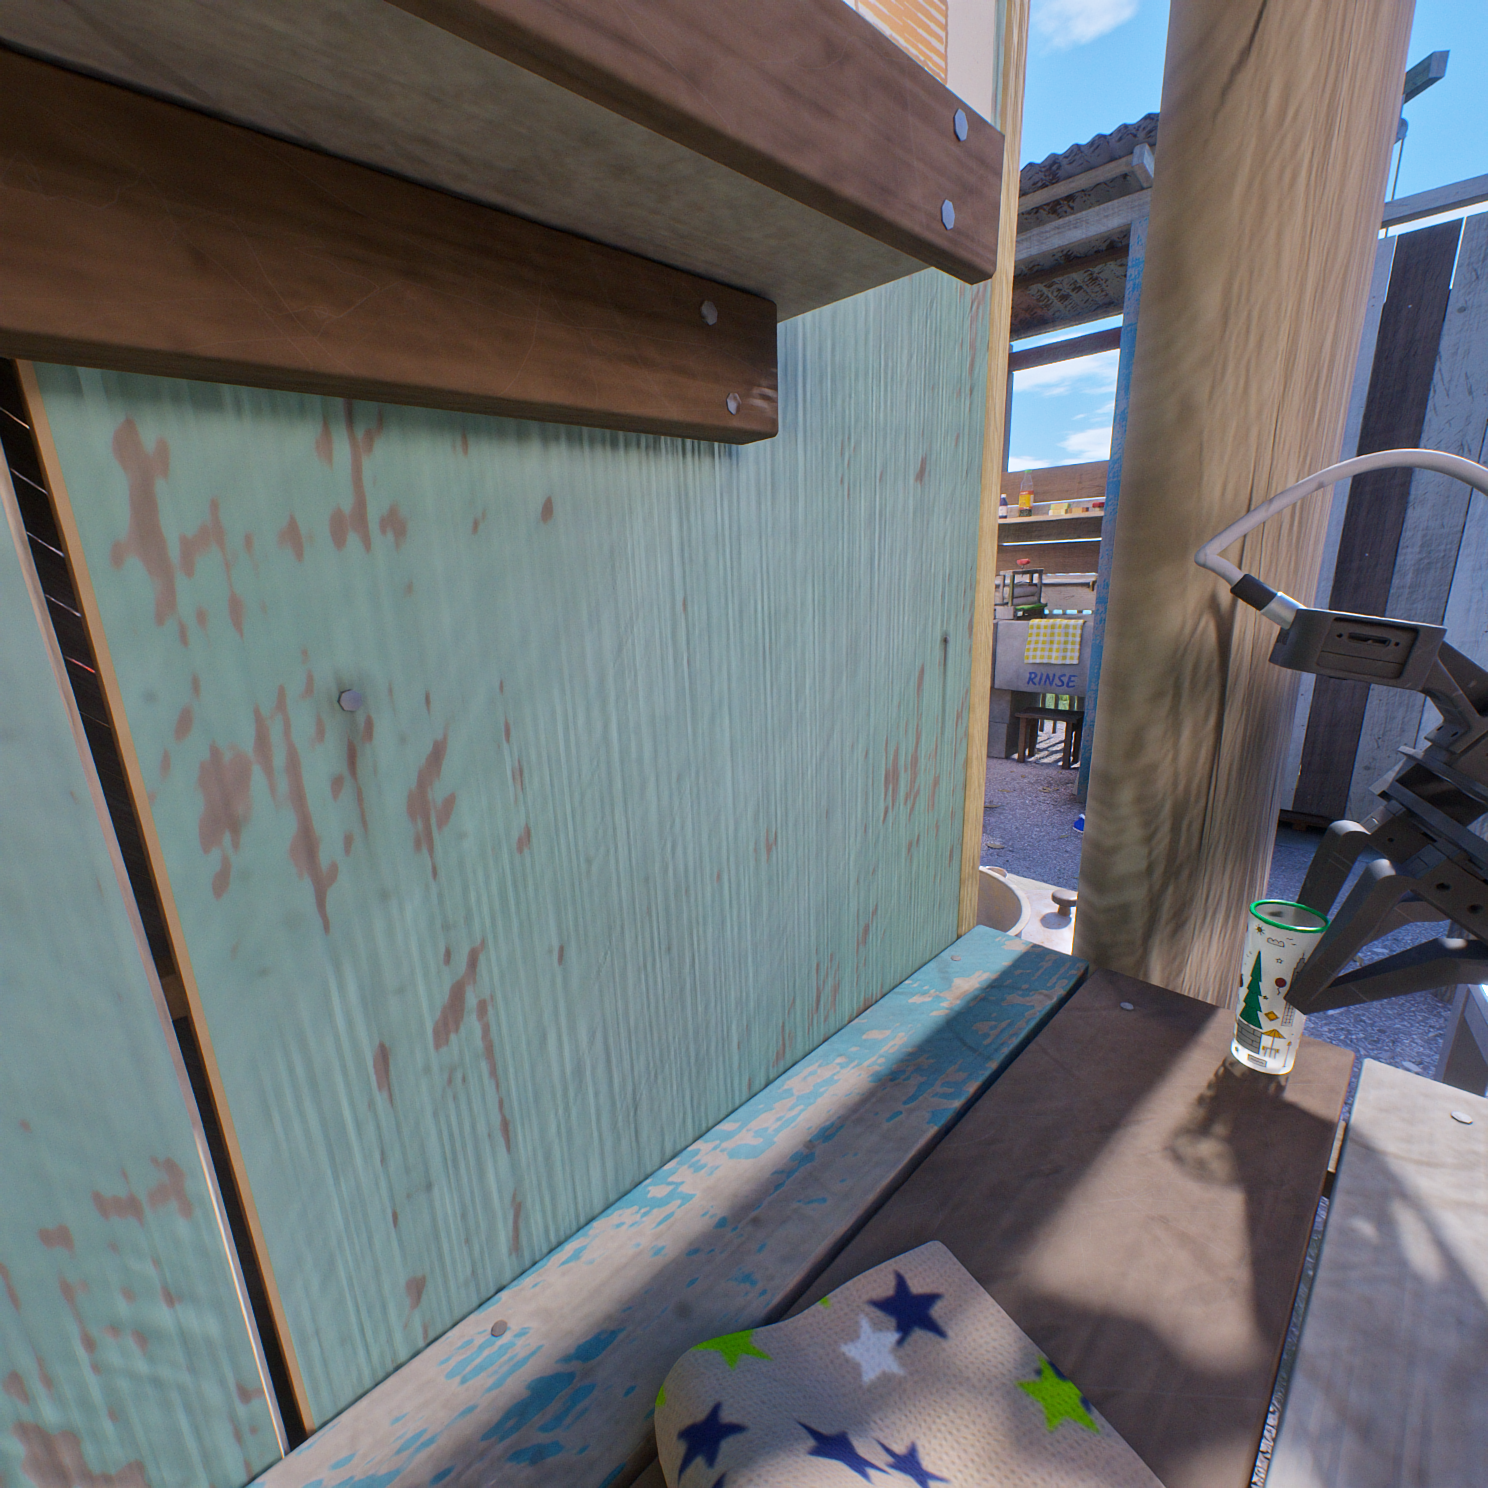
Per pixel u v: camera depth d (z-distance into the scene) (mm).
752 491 278
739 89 135
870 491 331
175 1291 182
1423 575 2236
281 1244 199
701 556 265
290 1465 204
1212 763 388
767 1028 342
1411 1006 1723
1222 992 425
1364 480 2285
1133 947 435
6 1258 157
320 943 193
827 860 355
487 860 224
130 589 154
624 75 119
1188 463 363
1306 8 302
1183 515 369
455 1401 219
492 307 174
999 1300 242
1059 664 3565
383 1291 223
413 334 163
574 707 237
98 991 161
